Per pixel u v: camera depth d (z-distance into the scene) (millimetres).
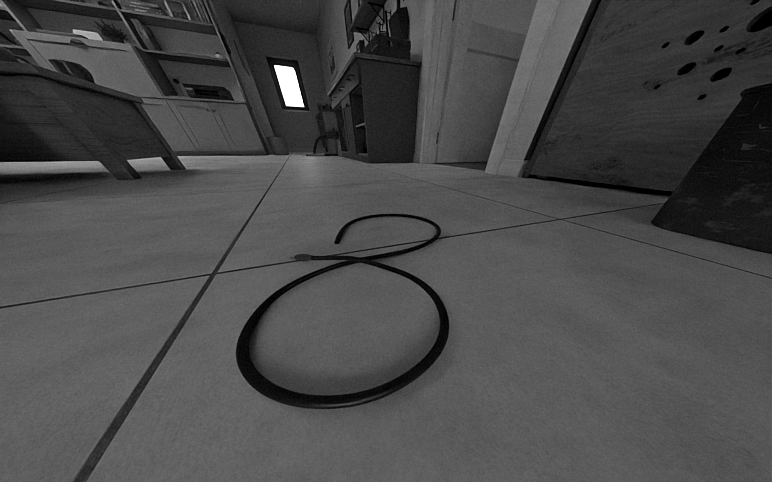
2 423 107
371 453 98
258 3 3139
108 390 122
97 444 100
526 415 112
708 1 467
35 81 627
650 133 596
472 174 1096
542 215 442
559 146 811
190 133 2553
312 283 218
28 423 107
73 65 821
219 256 269
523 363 139
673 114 551
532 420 110
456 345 151
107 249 285
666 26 524
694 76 508
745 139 269
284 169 1261
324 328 164
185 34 2324
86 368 134
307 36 3990
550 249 294
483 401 118
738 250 296
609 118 663
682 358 143
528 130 898
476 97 1548
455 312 181
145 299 193
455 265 253
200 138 2619
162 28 2249
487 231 356
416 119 1650
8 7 1792
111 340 153
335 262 257
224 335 157
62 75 676
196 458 96
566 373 133
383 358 141
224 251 282
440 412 113
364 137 1890
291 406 115
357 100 1690
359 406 115
